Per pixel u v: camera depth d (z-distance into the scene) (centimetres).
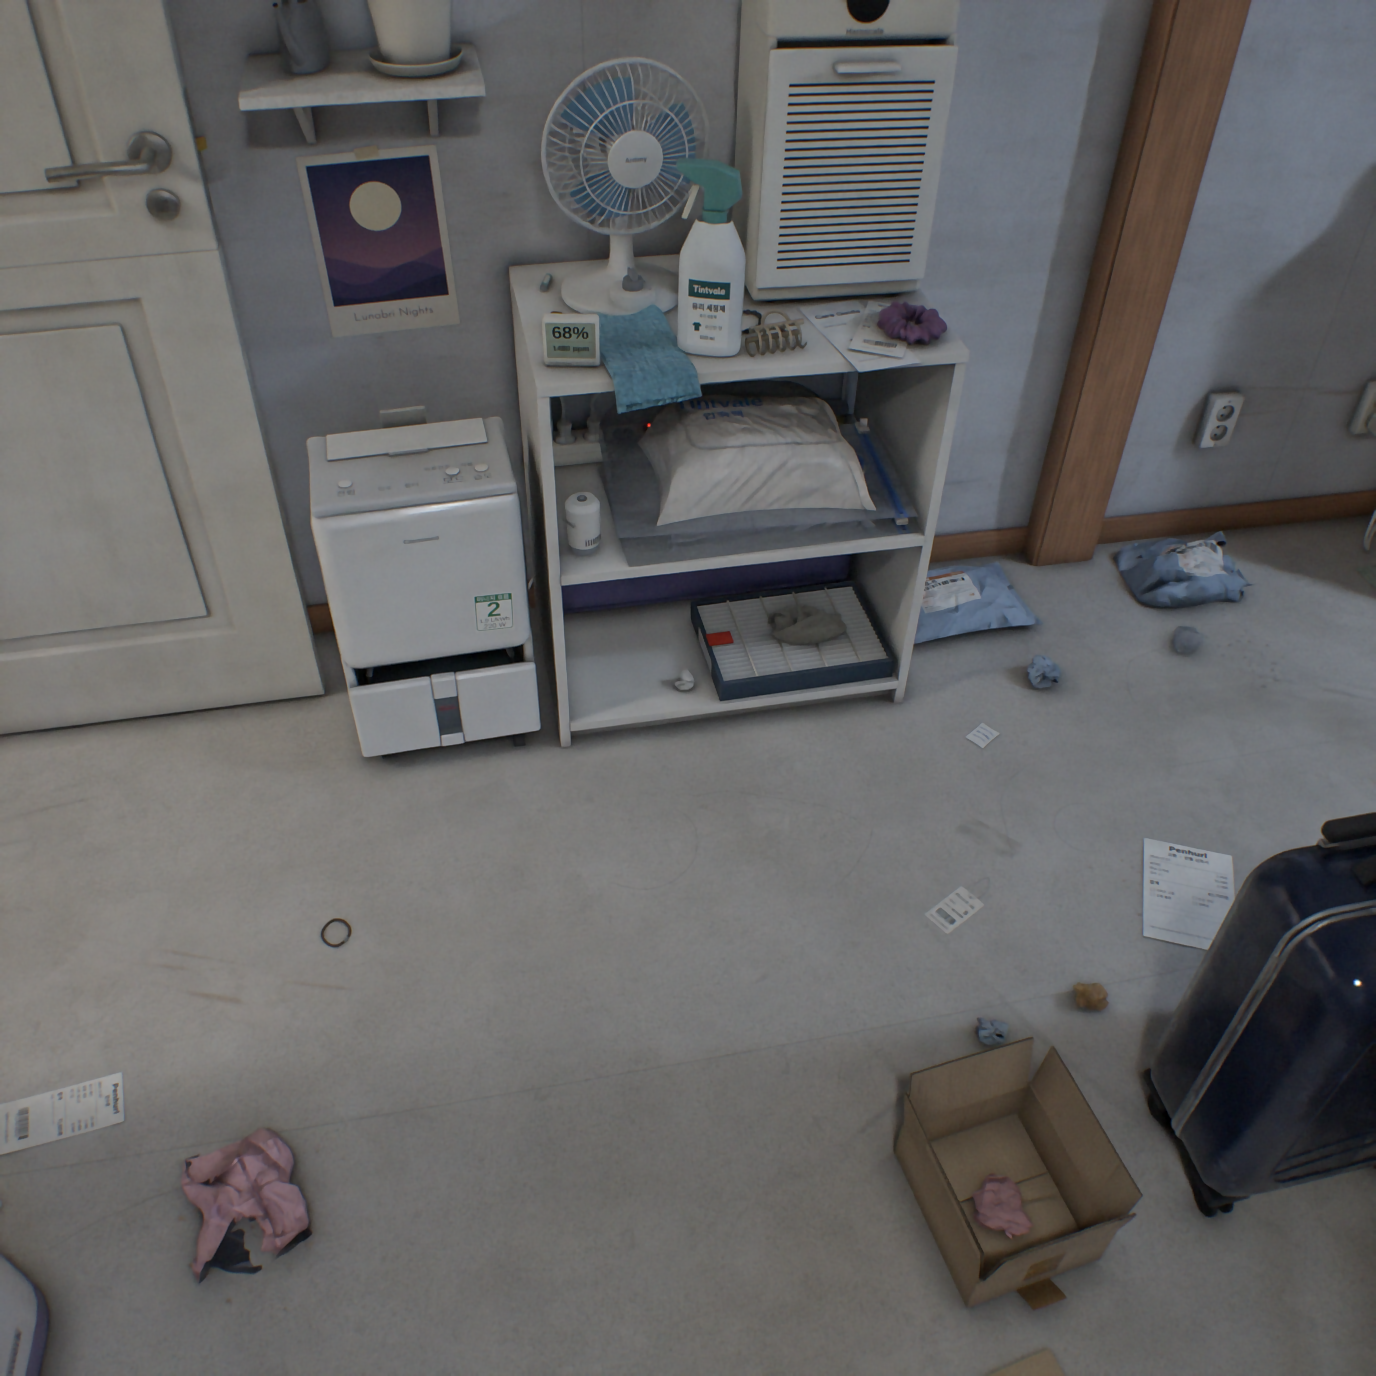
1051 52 193.9
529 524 230.4
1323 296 237.2
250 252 189.1
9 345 171.3
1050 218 214.0
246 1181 157.2
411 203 189.3
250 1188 156.6
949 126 199.0
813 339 182.3
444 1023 178.4
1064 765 219.5
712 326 174.0
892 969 187.2
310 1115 167.2
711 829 206.7
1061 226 215.5
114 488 190.0
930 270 216.2
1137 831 208.5
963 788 214.9
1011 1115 168.9
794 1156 164.9
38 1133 163.5
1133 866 202.9
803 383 226.6
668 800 211.2
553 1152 164.5
